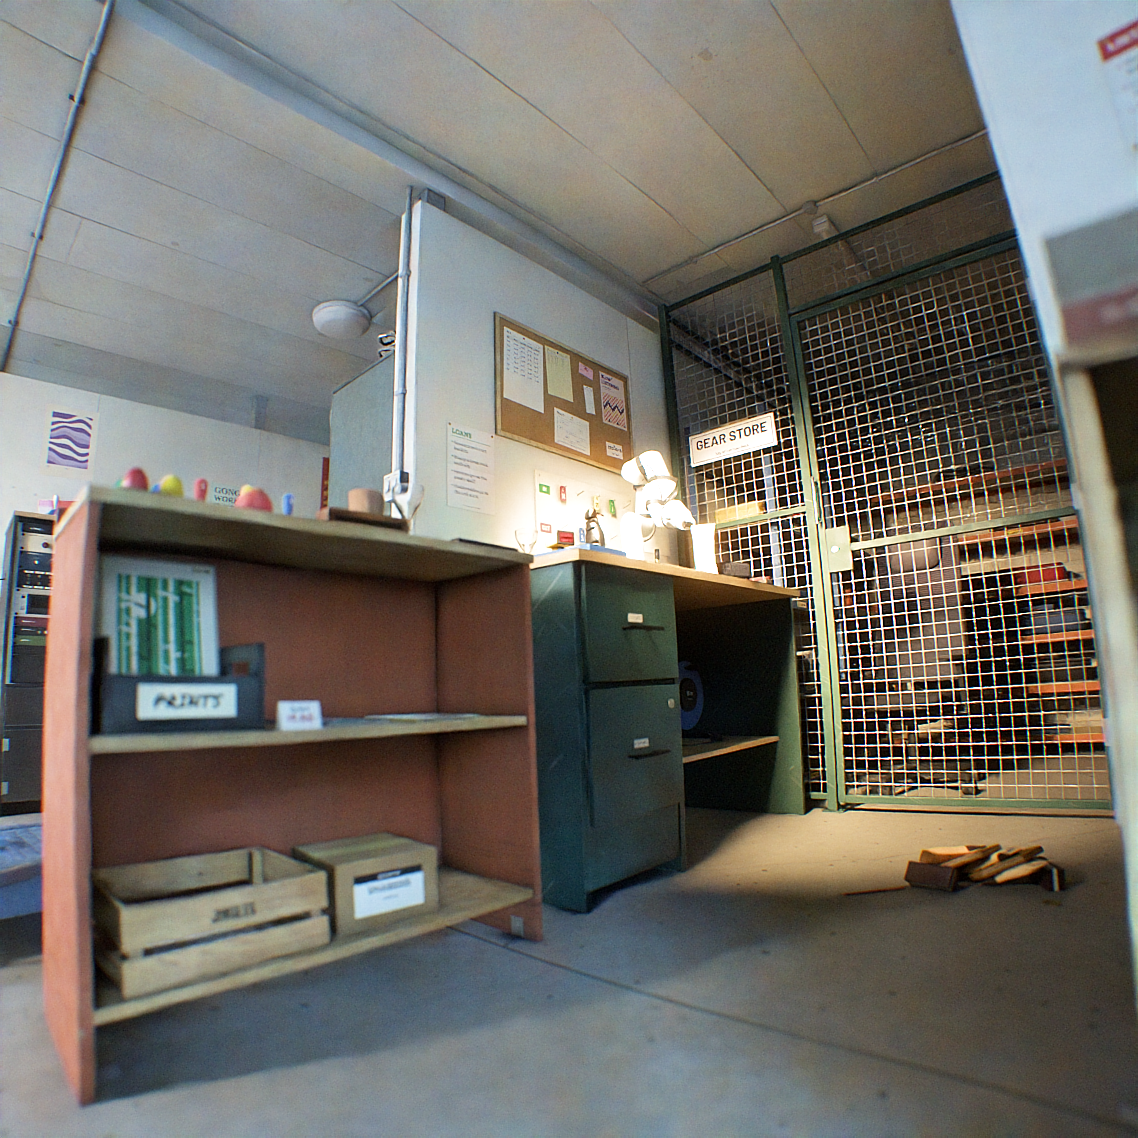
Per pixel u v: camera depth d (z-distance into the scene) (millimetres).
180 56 1641
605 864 1627
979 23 925
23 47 1697
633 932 1408
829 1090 760
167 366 3775
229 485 4066
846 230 2807
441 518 2144
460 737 1602
